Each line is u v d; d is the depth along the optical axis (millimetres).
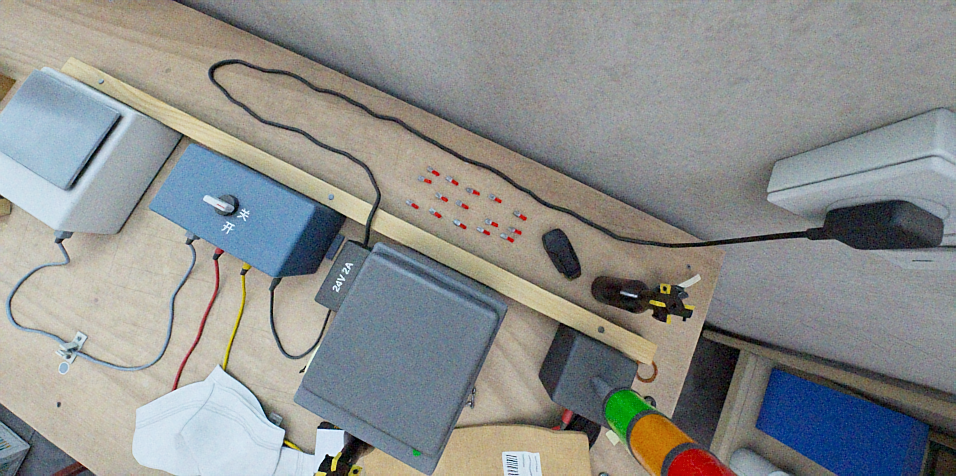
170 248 345
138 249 345
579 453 289
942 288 241
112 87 350
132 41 395
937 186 127
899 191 141
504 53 237
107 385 317
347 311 201
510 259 349
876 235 151
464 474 305
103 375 319
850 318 400
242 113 377
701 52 161
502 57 243
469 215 358
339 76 388
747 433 830
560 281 346
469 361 196
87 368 320
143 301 334
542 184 366
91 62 389
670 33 160
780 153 199
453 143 374
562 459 295
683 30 155
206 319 332
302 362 326
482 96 315
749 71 158
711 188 277
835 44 126
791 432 743
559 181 367
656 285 346
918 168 126
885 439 577
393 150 371
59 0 408
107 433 308
